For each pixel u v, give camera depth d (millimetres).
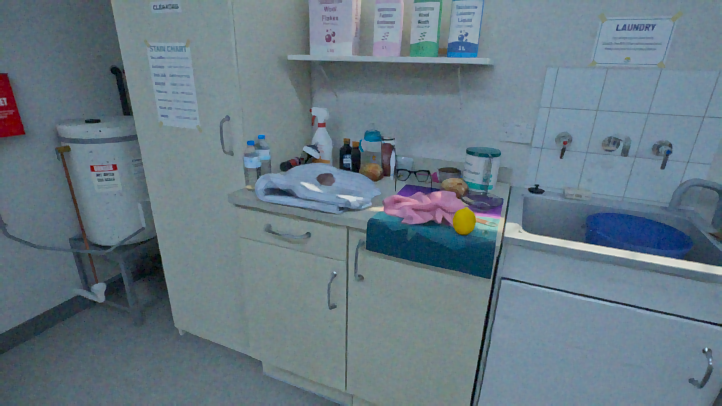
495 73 1399
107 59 2011
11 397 1556
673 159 1267
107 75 2025
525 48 1335
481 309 1086
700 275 901
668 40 1176
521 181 1489
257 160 1293
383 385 1341
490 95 1431
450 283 1098
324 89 1694
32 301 1870
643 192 1333
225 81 1274
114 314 2072
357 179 1346
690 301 946
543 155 1421
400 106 1582
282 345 1488
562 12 1259
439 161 1576
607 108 1293
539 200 1390
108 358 1769
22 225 1778
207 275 1654
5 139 1666
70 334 1916
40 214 1840
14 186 1724
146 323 2008
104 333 1928
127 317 2051
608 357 1058
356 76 1615
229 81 1267
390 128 1631
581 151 1367
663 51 1189
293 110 1604
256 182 1219
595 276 1017
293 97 1588
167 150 1494
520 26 1319
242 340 1708
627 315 1000
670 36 1171
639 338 1007
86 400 1551
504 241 1064
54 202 1888
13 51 1641
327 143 1608
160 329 1966
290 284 1359
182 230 1620
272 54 1413
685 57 1174
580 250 991
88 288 2103
